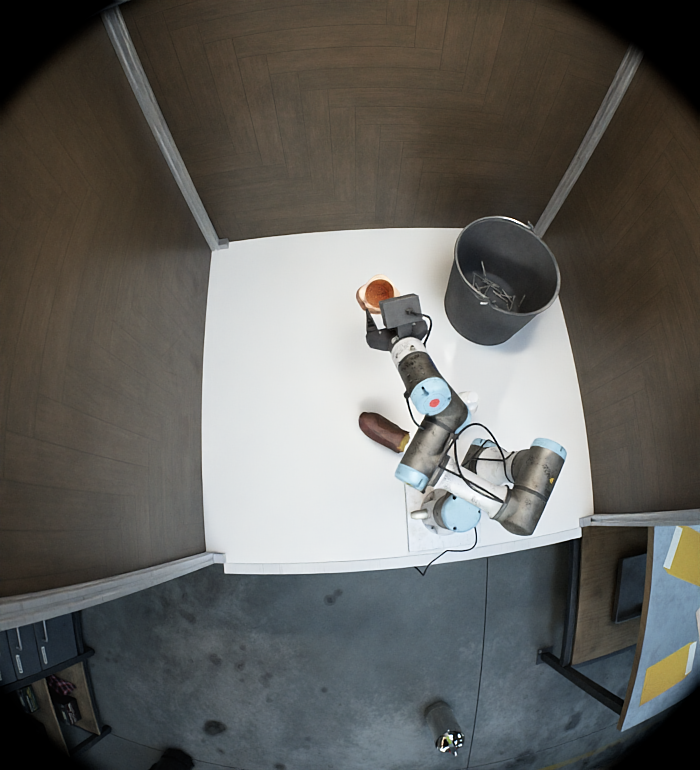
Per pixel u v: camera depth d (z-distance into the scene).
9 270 0.371
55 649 1.266
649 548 0.916
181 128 0.788
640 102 0.556
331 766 1.440
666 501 0.716
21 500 0.386
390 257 1.271
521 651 1.585
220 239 1.274
